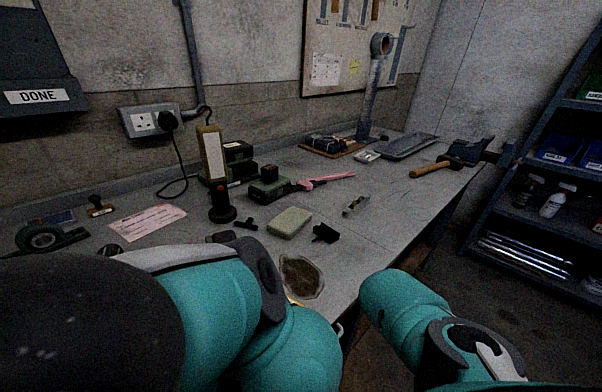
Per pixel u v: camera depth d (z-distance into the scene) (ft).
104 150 2.248
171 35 2.220
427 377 0.230
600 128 4.534
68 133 2.025
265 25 2.792
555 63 4.579
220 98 2.800
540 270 5.005
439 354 0.217
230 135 3.105
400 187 2.874
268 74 3.101
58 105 1.787
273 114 3.439
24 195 2.003
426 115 6.390
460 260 5.832
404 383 3.608
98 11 1.841
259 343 0.176
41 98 1.712
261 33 2.801
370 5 3.747
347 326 2.663
